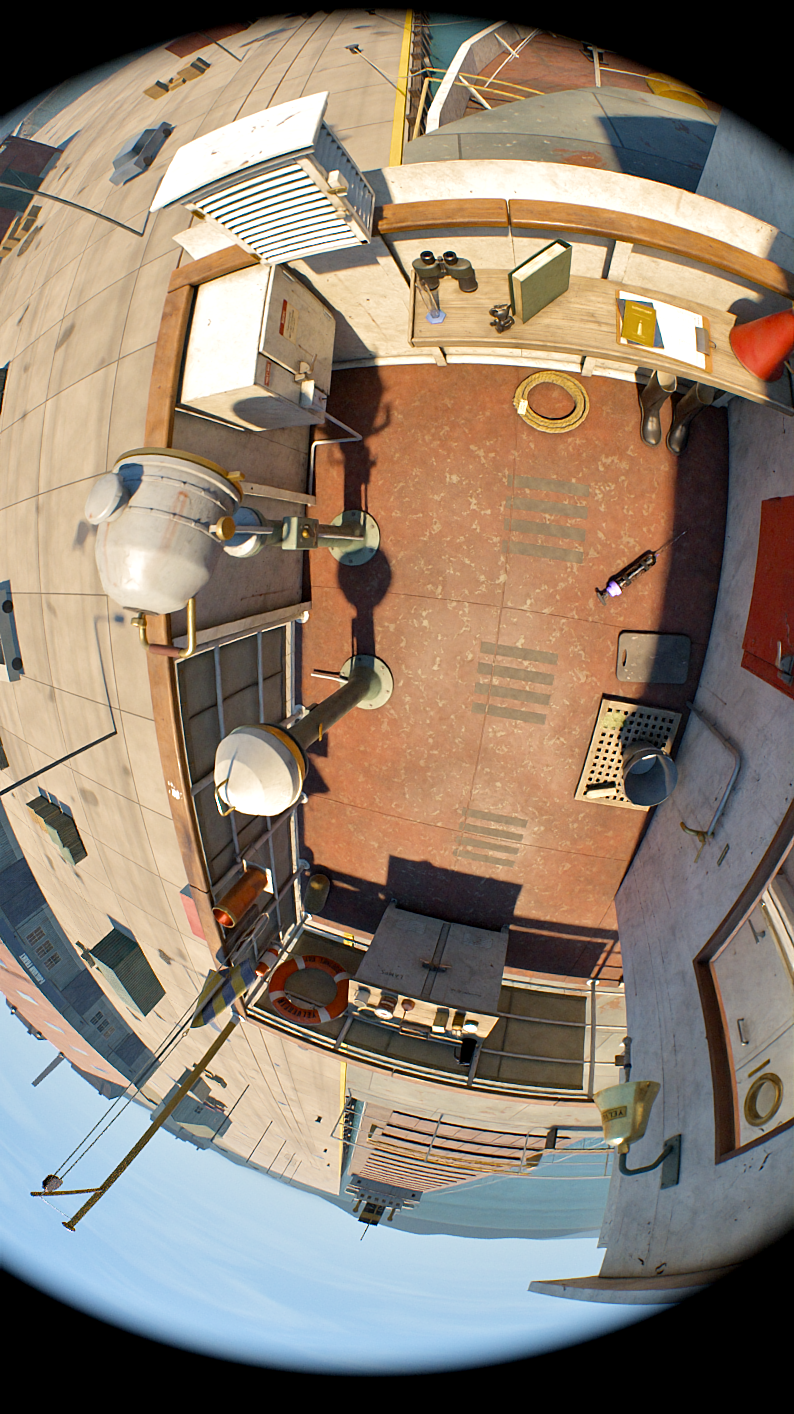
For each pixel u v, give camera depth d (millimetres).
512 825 2331
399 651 2242
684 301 630
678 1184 345
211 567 959
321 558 2224
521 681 2067
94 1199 617
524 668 2041
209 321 960
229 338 966
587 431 1563
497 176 476
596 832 2161
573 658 1938
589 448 1589
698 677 1720
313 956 2711
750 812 1072
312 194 453
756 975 1336
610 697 1925
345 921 3098
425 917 2672
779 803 906
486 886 2531
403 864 2695
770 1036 936
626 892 2068
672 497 1515
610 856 2171
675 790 1795
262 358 994
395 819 2595
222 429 1400
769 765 1014
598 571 1767
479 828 2412
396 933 2529
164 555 821
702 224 341
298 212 521
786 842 847
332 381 1870
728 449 1307
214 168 315
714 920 1080
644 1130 614
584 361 1398
